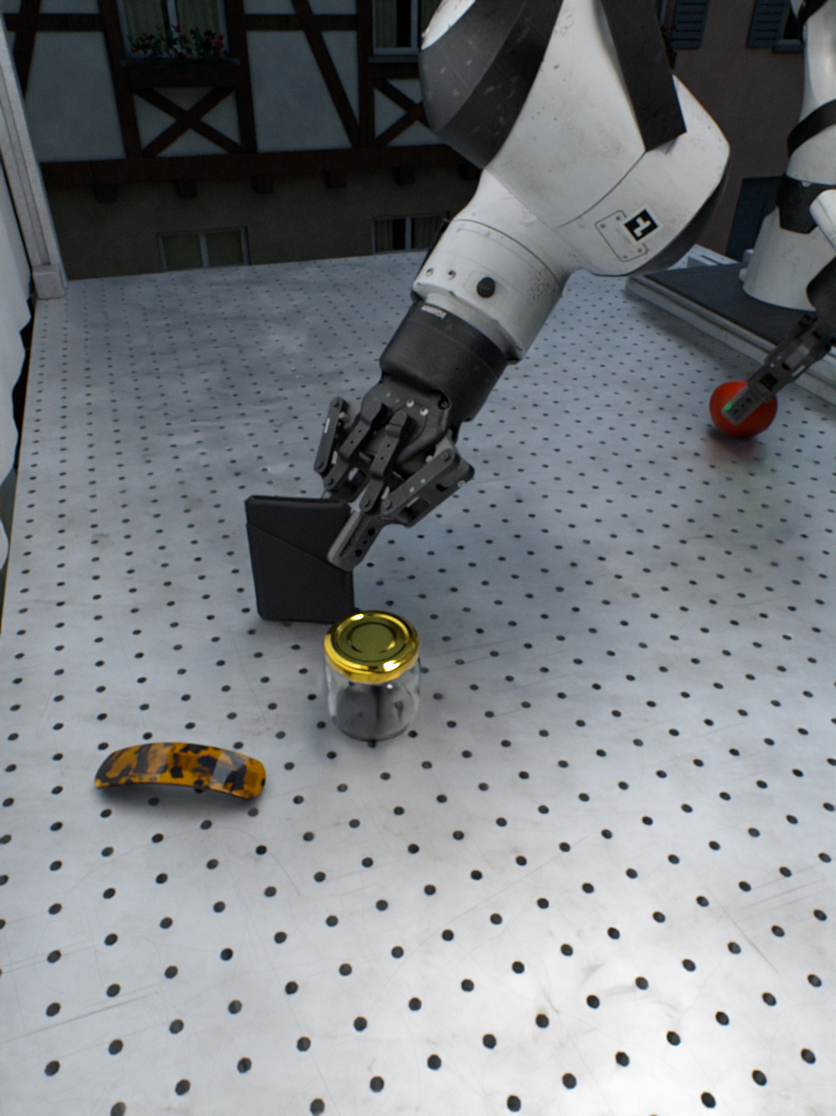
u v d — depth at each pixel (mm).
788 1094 330
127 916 389
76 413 838
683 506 703
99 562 624
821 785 458
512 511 692
